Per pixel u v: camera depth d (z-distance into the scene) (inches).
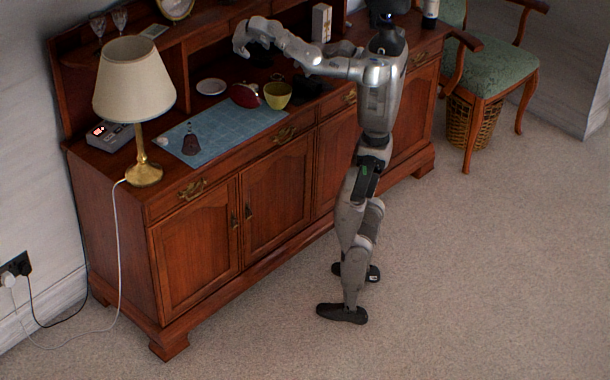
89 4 94.40
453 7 138.91
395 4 85.37
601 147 153.71
